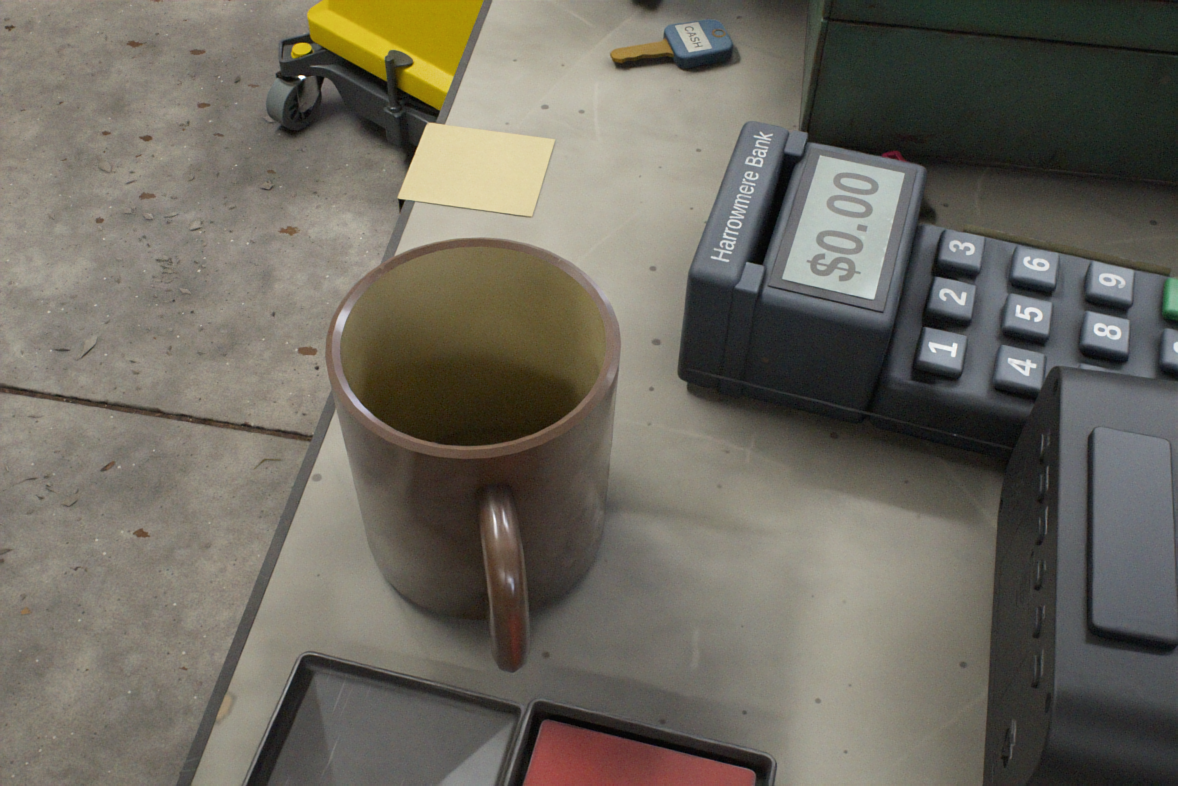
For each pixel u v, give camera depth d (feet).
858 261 1.462
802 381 1.507
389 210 5.281
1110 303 1.534
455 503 1.204
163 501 4.404
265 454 4.527
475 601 1.344
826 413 1.535
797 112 1.909
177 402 4.665
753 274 1.443
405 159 5.471
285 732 1.300
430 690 1.320
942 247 1.579
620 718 1.266
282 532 1.455
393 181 5.387
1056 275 1.553
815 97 1.778
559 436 1.165
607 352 1.223
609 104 1.917
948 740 1.311
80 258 5.100
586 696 1.337
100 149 5.493
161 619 4.128
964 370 1.481
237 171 5.417
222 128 5.583
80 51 5.899
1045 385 1.348
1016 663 1.231
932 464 1.521
